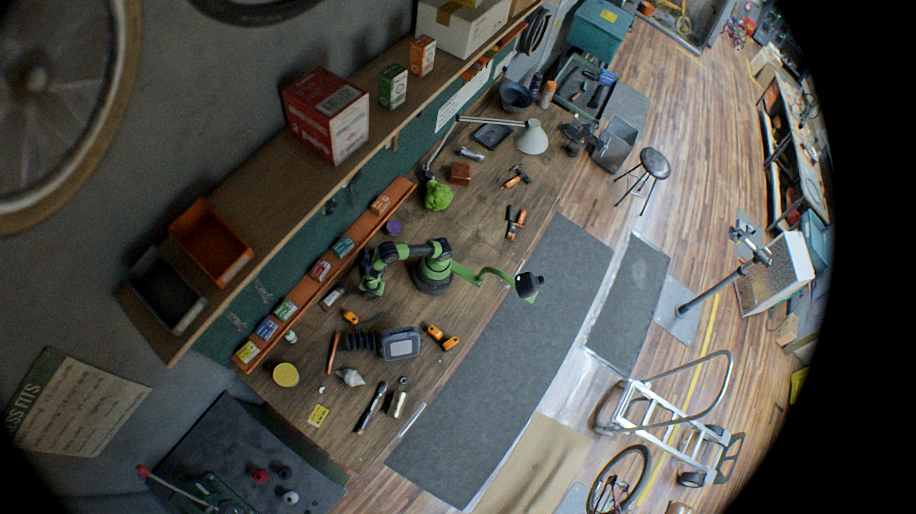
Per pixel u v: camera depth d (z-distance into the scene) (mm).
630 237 3004
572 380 2417
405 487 2056
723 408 2180
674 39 5004
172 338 733
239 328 1391
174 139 729
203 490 1204
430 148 2112
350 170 963
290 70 917
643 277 2815
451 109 2019
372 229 1771
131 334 890
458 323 1716
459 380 2424
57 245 564
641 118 3791
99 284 715
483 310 1749
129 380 955
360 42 1084
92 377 789
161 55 583
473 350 2529
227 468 1407
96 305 729
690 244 2994
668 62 4558
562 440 2196
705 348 2479
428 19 1159
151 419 1168
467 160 2172
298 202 913
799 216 2673
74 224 587
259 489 1373
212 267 817
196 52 650
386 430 1470
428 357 1636
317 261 1630
